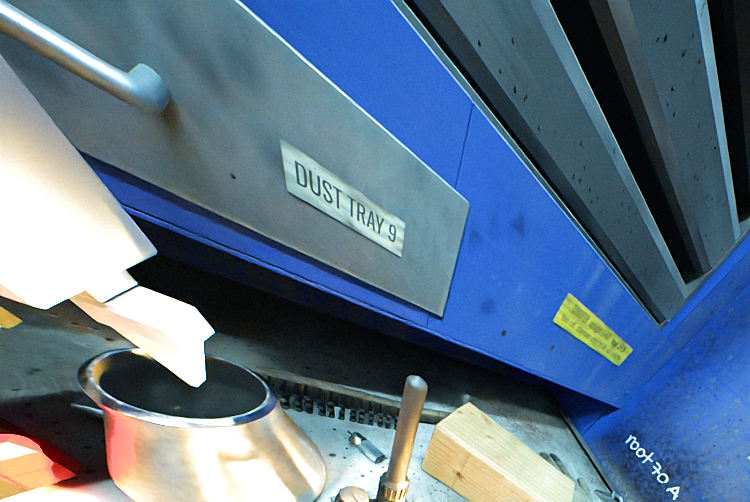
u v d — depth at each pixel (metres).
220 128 0.125
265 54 0.115
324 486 0.240
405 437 0.129
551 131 0.181
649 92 0.185
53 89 0.105
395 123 0.145
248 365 0.266
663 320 0.402
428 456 0.292
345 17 0.116
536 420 0.595
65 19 0.096
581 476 0.562
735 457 0.424
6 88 0.057
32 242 0.065
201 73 0.113
